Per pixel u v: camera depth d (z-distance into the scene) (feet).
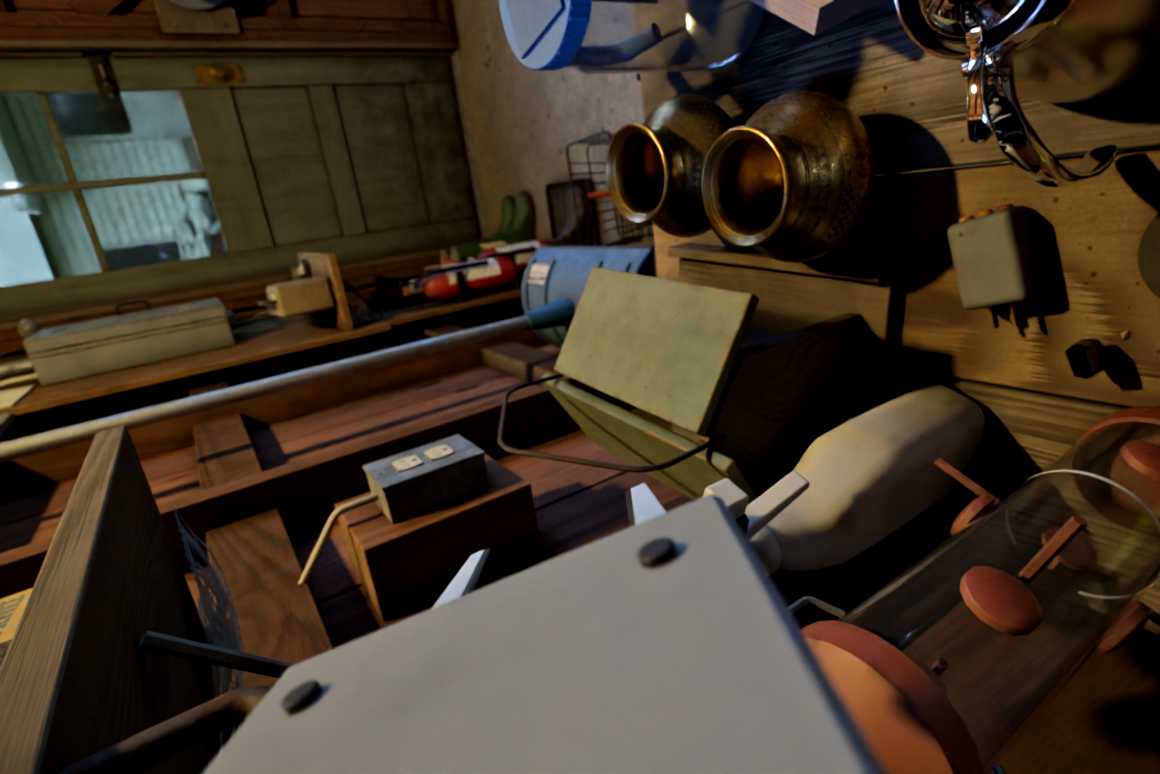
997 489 1.498
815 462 1.318
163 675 1.038
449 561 2.278
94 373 5.440
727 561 0.273
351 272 8.589
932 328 1.520
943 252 1.449
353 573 2.509
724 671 0.206
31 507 3.634
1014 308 1.301
